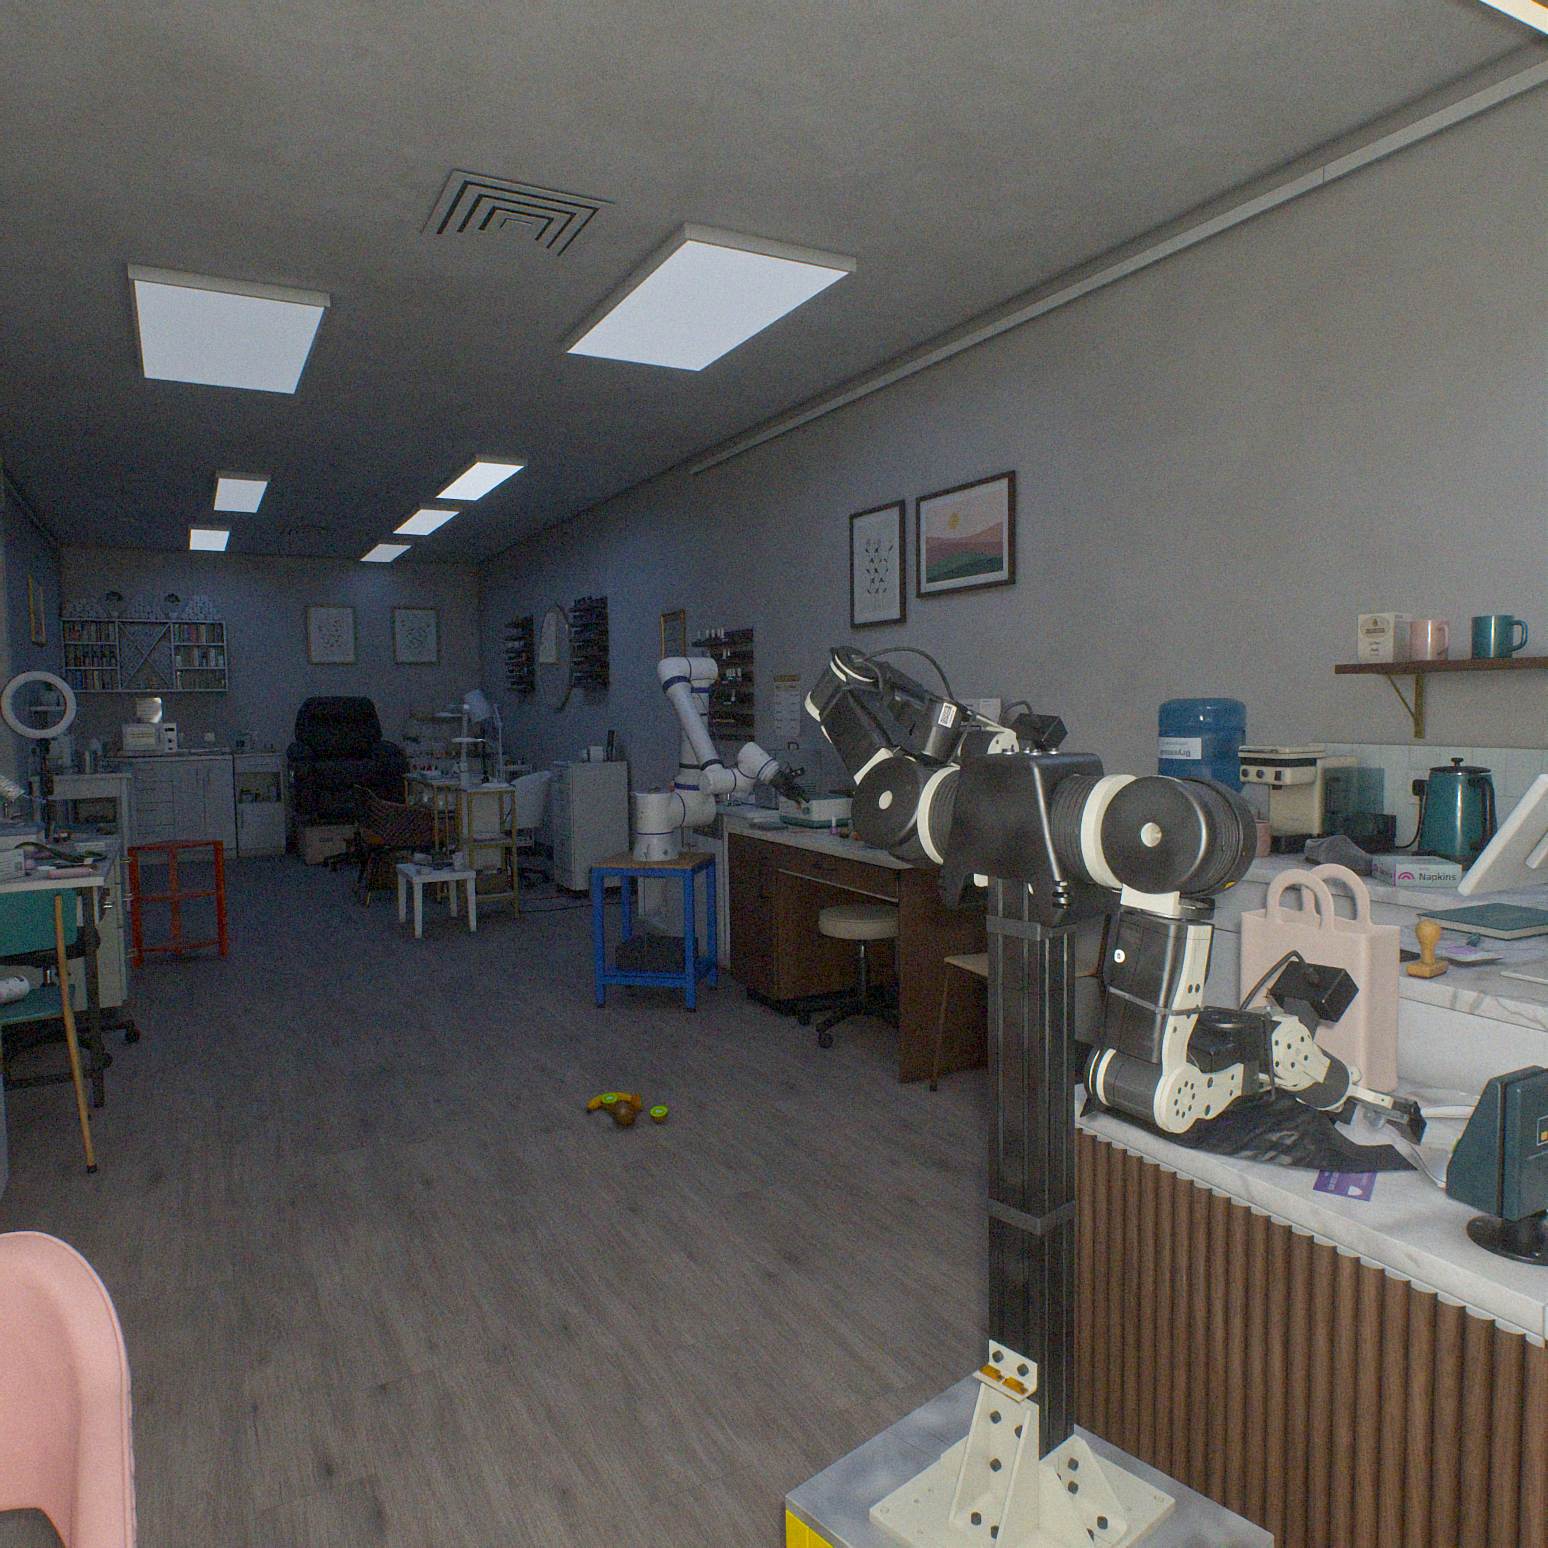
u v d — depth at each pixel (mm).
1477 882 1475
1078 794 991
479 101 2568
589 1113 3466
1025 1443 1055
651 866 4590
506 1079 3810
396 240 3327
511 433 5713
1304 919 1581
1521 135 2431
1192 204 3166
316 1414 2019
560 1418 1997
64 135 2691
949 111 2644
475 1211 2819
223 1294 2438
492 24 2278
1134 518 3456
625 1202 2857
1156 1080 930
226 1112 3539
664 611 6810
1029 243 3421
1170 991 923
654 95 2554
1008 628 4002
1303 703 2965
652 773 7103
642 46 2363
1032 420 3843
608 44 2354
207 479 6737
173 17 2239
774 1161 3097
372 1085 3770
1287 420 2969
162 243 3322
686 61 2421
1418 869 2212
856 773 1229
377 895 7572
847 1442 1921
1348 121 2719
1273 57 2440
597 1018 4531
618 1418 1995
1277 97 2604
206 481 6796
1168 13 2277
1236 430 3112
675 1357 2178
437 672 10773
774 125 2696
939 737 1345
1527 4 1360
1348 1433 1116
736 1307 2354
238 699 9954
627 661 7409
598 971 4671
